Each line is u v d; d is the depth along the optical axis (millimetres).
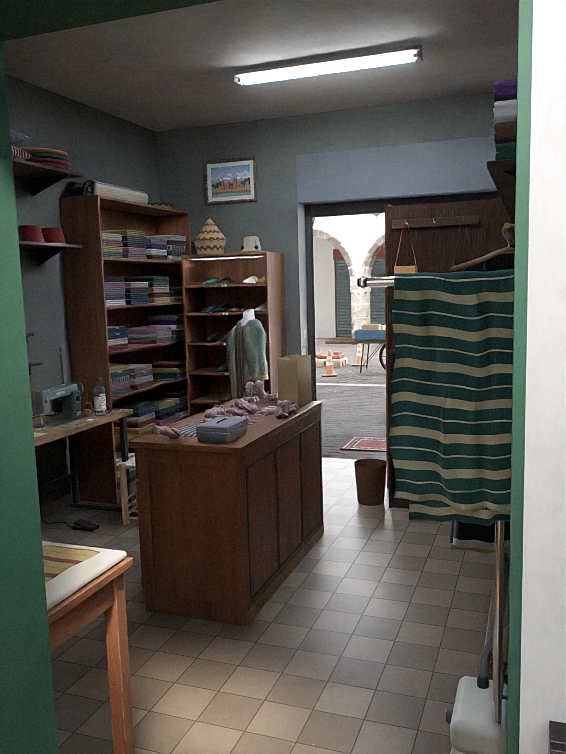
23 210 4721
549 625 886
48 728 1447
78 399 4672
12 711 1345
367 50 4286
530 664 901
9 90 4575
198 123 6065
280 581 3733
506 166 2365
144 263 5988
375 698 2706
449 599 3528
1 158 1289
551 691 896
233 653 3068
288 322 6147
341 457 6478
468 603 3478
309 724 2558
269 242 6107
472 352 1717
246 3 3521
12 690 1344
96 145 5485
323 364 13500
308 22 3801
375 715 2600
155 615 3446
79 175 4714
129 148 5927
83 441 5281
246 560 3287
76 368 5213
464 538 2948
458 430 1757
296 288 6078
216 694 2763
